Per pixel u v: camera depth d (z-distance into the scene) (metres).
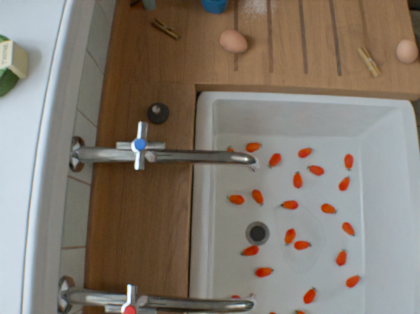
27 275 0.337
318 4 0.674
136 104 0.633
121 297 0.414
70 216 0.451
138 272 0.566
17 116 0.377
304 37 0.656
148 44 0.661
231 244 0.832
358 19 0.665
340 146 0.880
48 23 0.404
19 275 0.337
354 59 0.644
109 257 0.573
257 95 0.676
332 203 0.848
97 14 0.516
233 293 0.806
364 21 0.663
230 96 0.676
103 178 0.566
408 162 0.638
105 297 0.414
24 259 0.343
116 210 0.590
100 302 0.412
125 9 0.645
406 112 0.661
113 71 0.597
